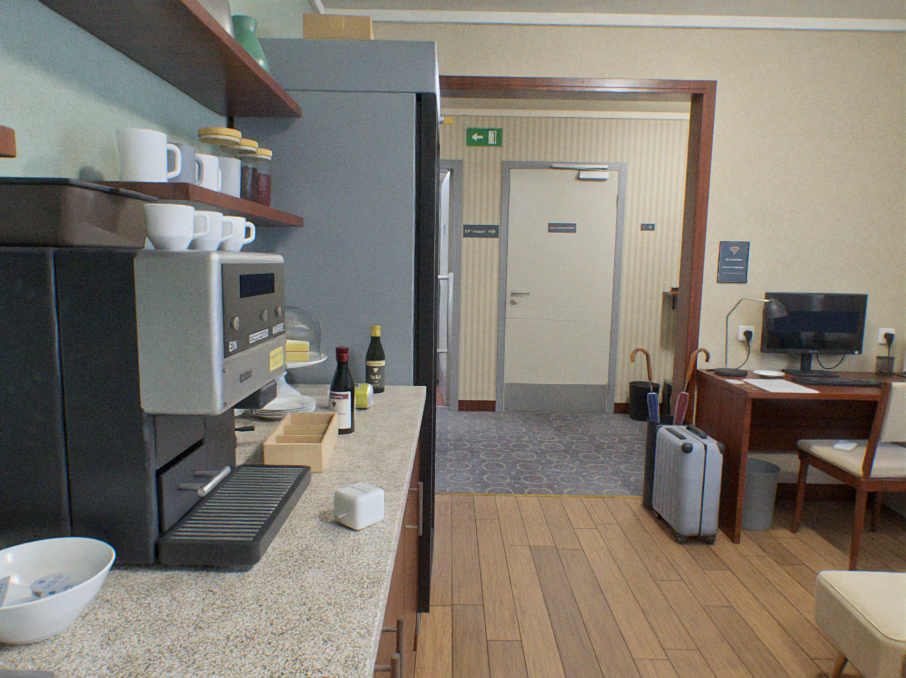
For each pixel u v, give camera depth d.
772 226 3.230
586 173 5.044
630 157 5.075
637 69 3.127
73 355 0.722
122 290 0.712
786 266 3.257
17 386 0.727
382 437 1.361
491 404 5.342
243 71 1.372
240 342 0.790
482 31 3.104
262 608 0.686
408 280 1.914
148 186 1.048
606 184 5.096
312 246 1.901
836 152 3.180
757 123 3.161
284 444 1.117
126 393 0.728
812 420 3.313
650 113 4.996
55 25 1.056
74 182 0.741
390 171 1.871
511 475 3.742
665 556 2.734
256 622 0.659
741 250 3.239
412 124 1.853
